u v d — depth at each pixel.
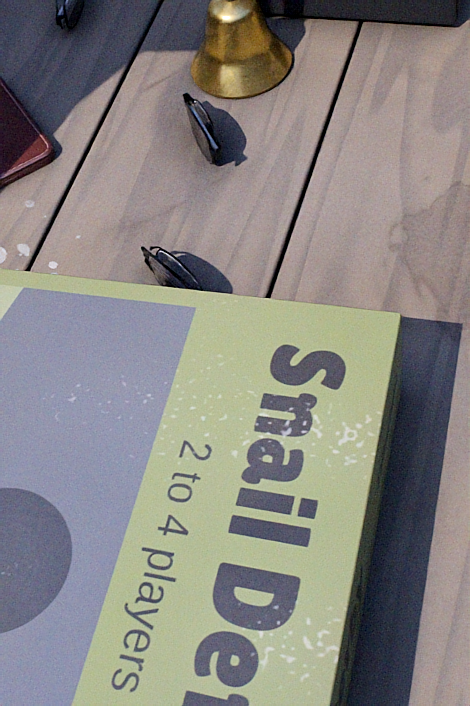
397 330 0.560
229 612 0.486
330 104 0.761
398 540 0.557
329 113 0.758
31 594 0.510
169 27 0.846
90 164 0.770
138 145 0.772
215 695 0.465
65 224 0.739
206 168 0.745
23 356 0.596
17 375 0.589
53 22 0.878
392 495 0.572
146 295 0.606
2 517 0.538
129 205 0.738
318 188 0.714
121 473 0.540
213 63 0.779
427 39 0.780
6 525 0.535
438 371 0.612
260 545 0.502
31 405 0.575
